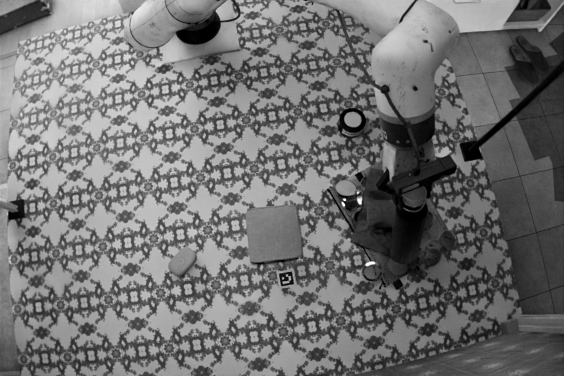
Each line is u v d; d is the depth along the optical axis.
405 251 0.978
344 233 1.188
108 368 1.084
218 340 1.110
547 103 2.301
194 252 1.161
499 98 2.306
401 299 1.135
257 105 1.298
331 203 1.212
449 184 1.225
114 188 1.229
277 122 1.282
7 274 2.036
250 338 1.111
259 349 1.103
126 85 1.325
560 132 2.248
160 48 1.362
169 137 1.272
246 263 1.168
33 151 1.266
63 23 2.484
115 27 1.392
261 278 1.156
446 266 1.158
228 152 1.257
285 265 1.165
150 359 1.094
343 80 1.321
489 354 0.903
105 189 1.229
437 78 1.324
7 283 2.023
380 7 0.721
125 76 1.334
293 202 1.214
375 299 1.137
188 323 1.122
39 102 1.315
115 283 1.152
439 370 0.891
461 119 1.283
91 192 1.226
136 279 1.156
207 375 1.083
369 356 1.094
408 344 1.100
